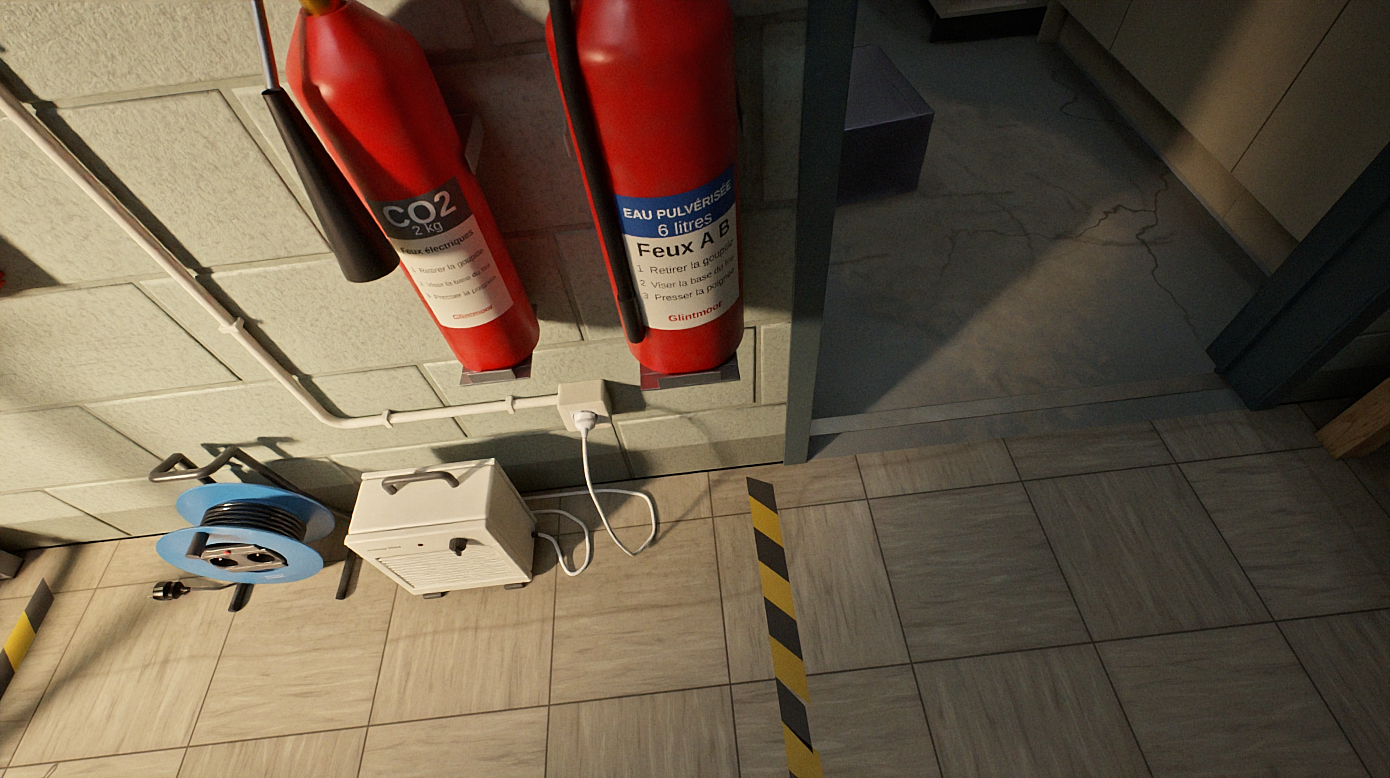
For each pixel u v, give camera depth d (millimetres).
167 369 890
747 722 993
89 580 1220
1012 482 1205
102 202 655
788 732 980
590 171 520
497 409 1005
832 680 1020
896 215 1691
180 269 738
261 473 1057
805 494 1221
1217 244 1542
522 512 1132
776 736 979
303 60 483
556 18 442
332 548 1223
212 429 1009
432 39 575
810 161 706
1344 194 1031
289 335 857
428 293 662
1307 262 1107
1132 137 1821
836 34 598
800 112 666
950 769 937
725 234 609
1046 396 1313
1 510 1142
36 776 1019
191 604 1176
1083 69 2039
